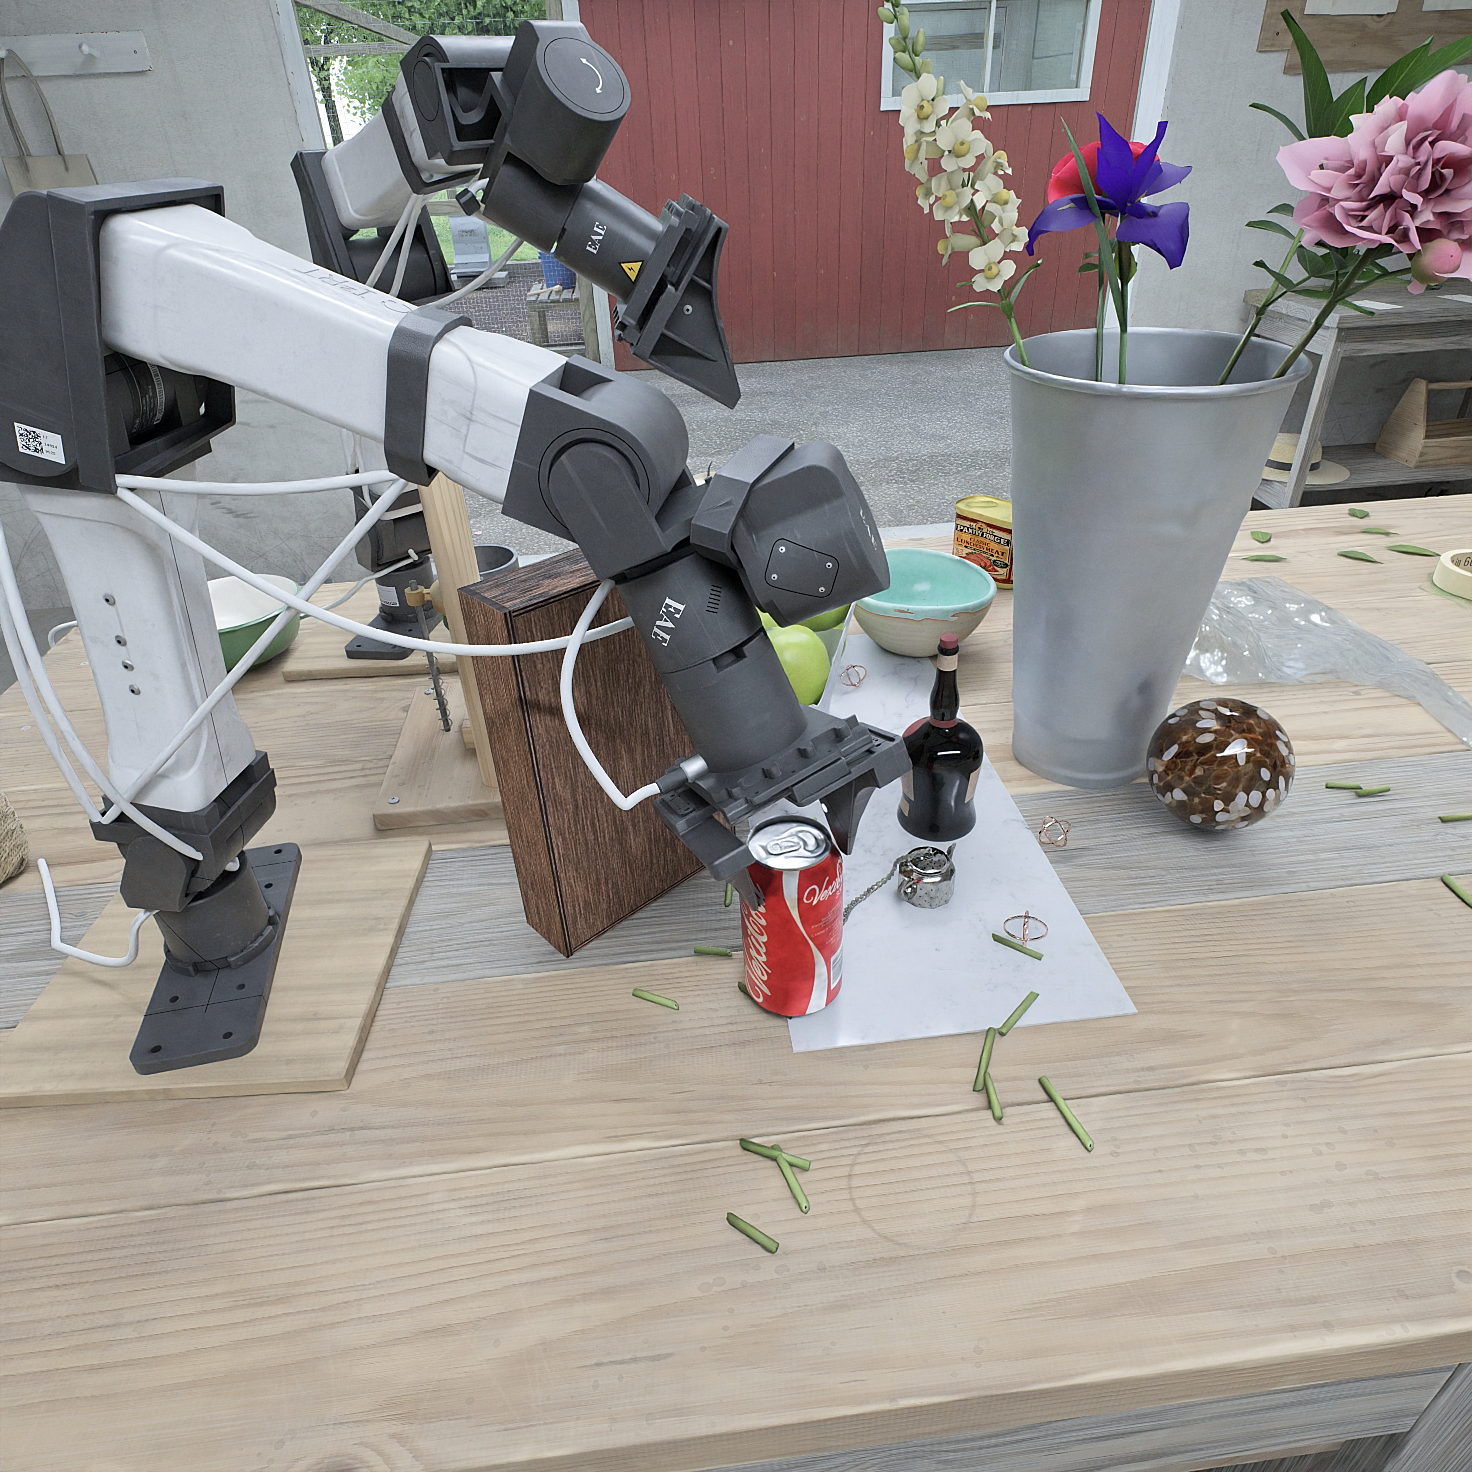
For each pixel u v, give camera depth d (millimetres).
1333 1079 555
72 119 2711
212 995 613
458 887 727
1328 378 2942
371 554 1006
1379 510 1293
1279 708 890
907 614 929
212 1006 606
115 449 434
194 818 551
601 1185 518
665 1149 535
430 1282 478
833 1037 592
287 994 625
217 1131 556
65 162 2712
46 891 734
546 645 488
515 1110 560
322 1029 599
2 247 378
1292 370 657
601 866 649
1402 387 3534
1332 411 3556
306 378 410
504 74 573
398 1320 464
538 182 599
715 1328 455
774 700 461
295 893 708
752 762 463
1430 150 480
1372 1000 602
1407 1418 506
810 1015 607
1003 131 5805
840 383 5803
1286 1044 577
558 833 610
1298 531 1243
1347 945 641
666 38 5392
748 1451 432
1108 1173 512
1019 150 5868
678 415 447
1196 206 3135
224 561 447
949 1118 544
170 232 388
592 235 618
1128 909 681
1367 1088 549
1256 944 645
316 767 873
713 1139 541
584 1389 435
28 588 3404
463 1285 477
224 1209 516
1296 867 707
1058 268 6252
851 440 4793
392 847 749
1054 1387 430
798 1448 436
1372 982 614
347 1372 445
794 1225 495
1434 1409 500
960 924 669
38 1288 484
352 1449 419
